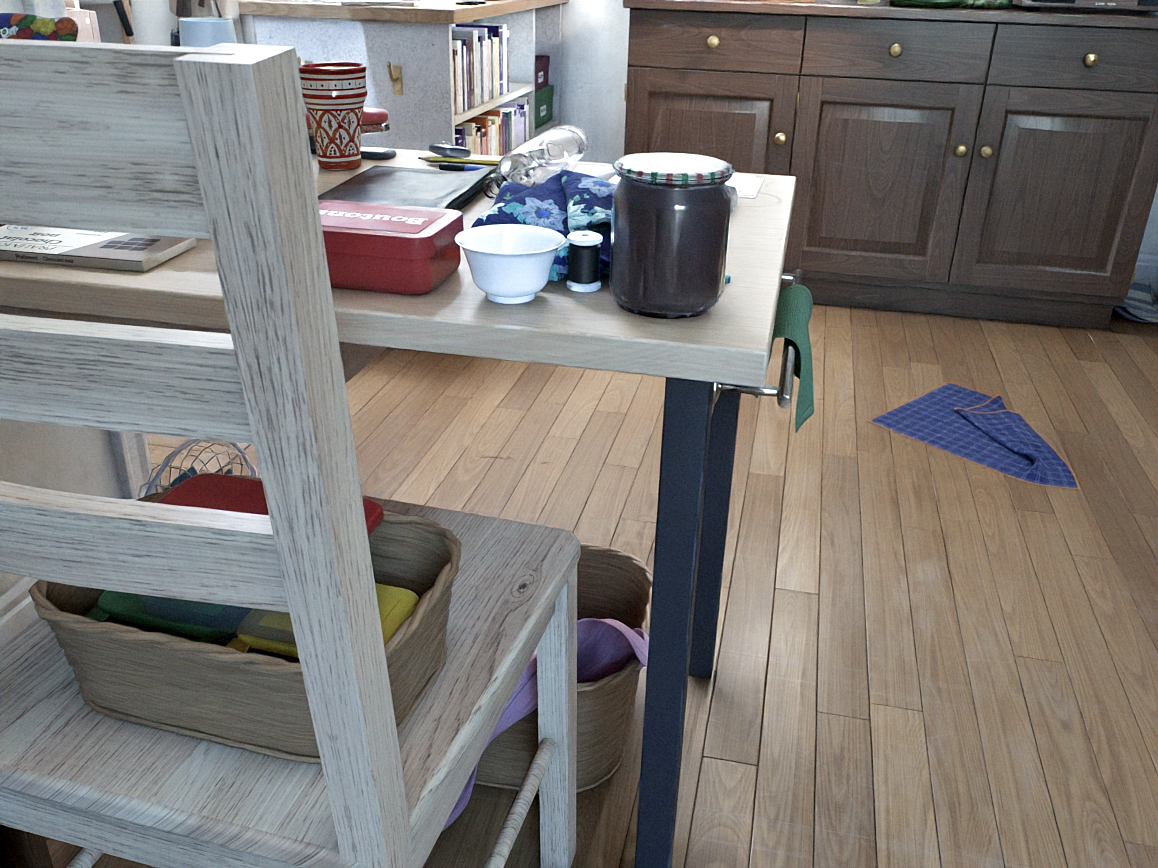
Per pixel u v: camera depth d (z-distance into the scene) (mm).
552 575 946
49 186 435
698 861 1210
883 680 1520
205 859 707
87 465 1593
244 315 446
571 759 1123
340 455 500
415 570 856
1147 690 1515
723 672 1528
